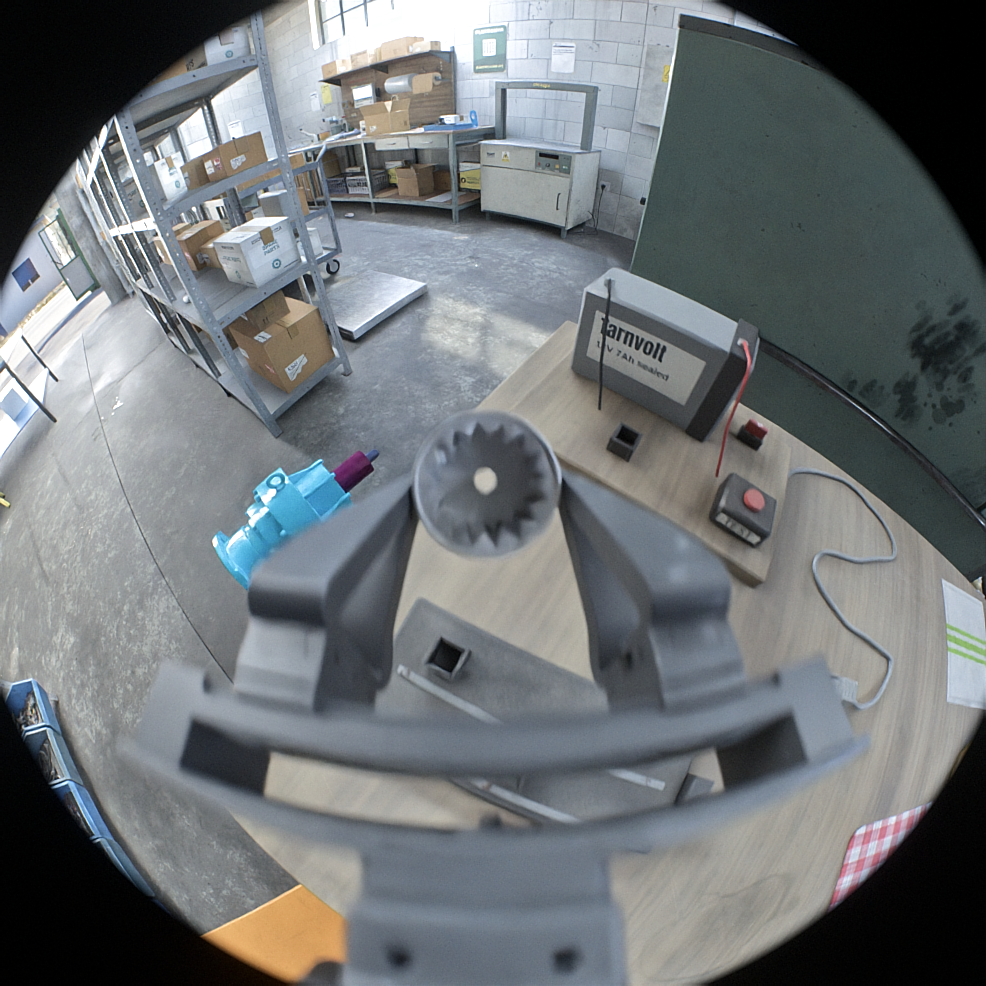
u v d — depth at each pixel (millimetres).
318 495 998
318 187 3324
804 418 539
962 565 388
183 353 1896
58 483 1322
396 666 214
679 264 494
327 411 1533
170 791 665
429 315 1922
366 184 3162
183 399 1634
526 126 2280
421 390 1592
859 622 224
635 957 102
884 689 181
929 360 287
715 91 242
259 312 1189
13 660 697
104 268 2407
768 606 241
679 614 65
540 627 240
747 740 60
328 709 57
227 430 1490
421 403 1550
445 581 257
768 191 315
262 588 64
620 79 1568
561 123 2124
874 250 262
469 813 173
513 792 173
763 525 231
